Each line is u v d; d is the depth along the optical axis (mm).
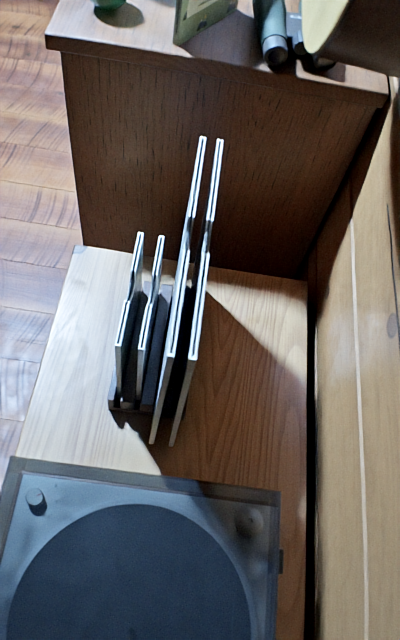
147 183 980
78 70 790
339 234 930
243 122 842
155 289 745
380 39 432
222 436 837
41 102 1957
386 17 410
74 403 832
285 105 808
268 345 927
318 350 947
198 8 731
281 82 764
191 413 849
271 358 915
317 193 960
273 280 995
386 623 541
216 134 868
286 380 899
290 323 955
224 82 784
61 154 1847
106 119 864
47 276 1606
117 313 918
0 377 1436
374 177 797
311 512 851
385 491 599
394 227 691
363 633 588
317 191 955
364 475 671
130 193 1008
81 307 915
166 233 1100
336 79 761
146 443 816
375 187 786
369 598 593
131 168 952
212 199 690
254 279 991
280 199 982
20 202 1726
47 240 1668
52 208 1731
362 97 771
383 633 543
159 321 870
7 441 1358
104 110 849
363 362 726
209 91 800
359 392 727
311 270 1088
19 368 1455
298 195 968
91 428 817
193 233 1091
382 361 663
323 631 712
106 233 1120
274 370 905
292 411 873
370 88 762
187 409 851
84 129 886
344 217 916
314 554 805
